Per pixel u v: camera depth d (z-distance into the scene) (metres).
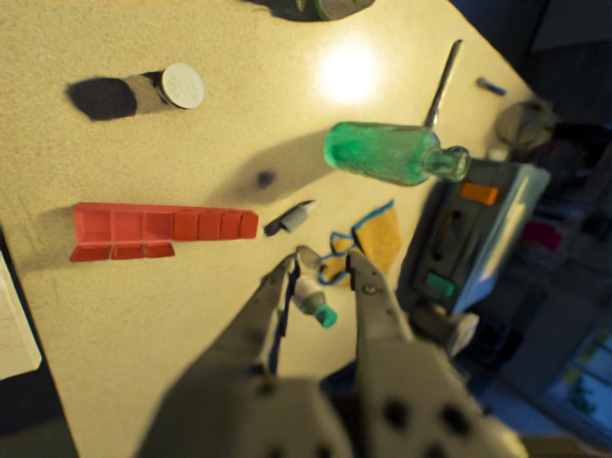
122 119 0.190
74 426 0.265
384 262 0.467
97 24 0.164
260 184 0.281
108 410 0.281
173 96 0.165
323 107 0.289
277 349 0.081
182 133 0.217
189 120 0.216
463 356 3.192
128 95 0.187
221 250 0.285
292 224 0.303
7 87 0.153
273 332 0.076
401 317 0.075
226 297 0.316
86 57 0.167
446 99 0.423
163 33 0.185
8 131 0.160
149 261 0.243
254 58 0.227
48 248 0.195
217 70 0.214
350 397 0.050
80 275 0.214
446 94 0.418
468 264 0.515
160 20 0.181
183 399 0.052
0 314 0.165
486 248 0.501
